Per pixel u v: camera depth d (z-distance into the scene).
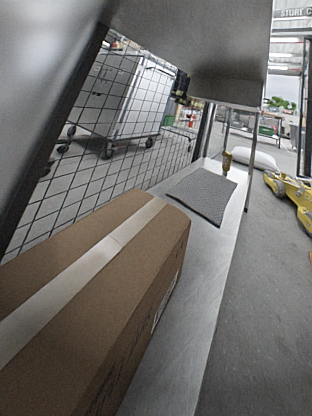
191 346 0.232
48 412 0.117
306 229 0.842
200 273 0.336
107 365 0.148
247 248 0.664
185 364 0.215
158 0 0.251
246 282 0.528
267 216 0.913
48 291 0.181
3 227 0.281
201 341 0.239
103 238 0.257
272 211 0.974
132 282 0.207
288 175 1.406
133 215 0.318
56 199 0.712
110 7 0.305
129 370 0.186
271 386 0.331
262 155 1.813
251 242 0.700
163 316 0.258
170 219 0.328
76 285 0.191
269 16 0.233
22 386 0.124
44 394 0.123
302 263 0.647
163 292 0.251
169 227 0.308
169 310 0.266
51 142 0.332
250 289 0.509
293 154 3.042
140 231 0.285
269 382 0.336
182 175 0.768
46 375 0.130
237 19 0.257
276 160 2.286
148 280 0.214
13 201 0.289
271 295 0.504
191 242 0.406
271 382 0.337
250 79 0.655
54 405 0.119
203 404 0.296
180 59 0.573
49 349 0.143
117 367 0.163
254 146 1.004
